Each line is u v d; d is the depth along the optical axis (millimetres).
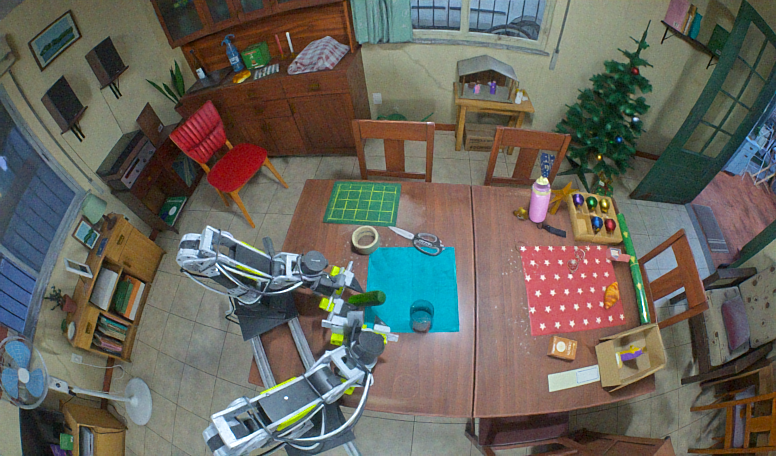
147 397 1230
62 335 876
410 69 1992
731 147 1151
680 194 1807
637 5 1074
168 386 1324
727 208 1849
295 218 1101
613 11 1202
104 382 1179
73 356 933
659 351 638
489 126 2257
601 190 1898
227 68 1835
